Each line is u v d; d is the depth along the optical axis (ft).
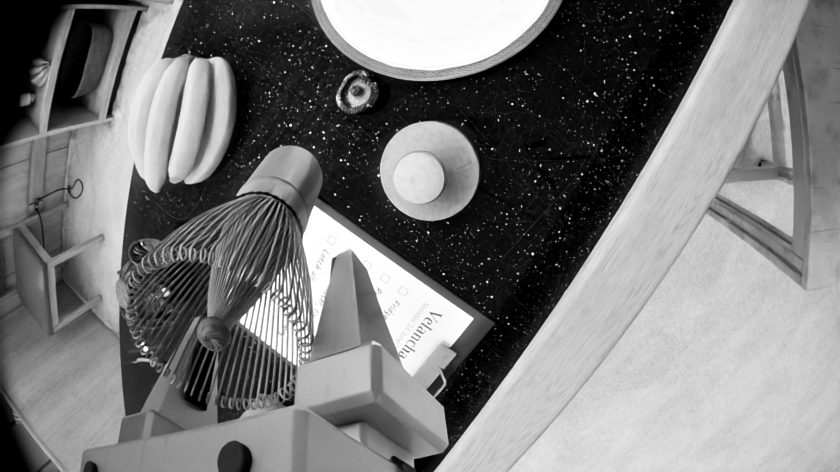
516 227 1.502
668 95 1.177
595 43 1.247
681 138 0.934
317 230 1.591
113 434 4.697
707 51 0.974
